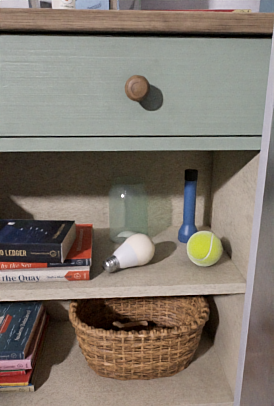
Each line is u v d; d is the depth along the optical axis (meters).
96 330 0.708
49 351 0.841
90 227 0.779
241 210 0.658
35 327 0.810
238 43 0.508
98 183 0.845
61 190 0.844
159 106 0.527
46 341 0.871
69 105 0.518
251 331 0.355
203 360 0.816
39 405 0.700
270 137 0.306
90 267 0.680
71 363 0.805
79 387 0.742
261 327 0.325
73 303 0.793
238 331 0.685
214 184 0.836
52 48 0.494
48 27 0.474
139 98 0.492
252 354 0.351
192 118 0.535
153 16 0.478
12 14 0.466
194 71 0.515
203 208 0.881
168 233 0.843
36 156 0.817
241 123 0.542
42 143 0.534
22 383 0.710
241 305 0.666
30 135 0.527
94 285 0.623
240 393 0.392
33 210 0.854
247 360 0.367
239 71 0.519
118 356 0.724
